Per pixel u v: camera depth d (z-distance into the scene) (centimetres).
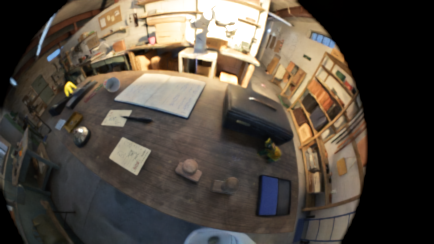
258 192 21.7
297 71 132.0
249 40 100.7
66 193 93.0
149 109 34.7
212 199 21.9
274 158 22.8
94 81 47.4
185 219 19.9
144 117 31.8
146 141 28.8
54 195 85.7
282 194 20.6
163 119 32.4
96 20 76.4
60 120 36.3
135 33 136.7
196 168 19.0
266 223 17.7
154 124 31.5
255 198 21.2
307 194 80.5
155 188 23.1
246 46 95.7
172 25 85.5
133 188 22.9
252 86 212.4
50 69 168.8
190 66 196.6
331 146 59.3
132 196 22.0
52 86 240.7
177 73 47.8
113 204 96.8
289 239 61.5
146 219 92.1
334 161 48.6
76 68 183.5
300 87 143.4
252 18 53.6
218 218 19.8
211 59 80.7
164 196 22.3
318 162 86.6
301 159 118.9
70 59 183.2
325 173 55.7
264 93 202.5
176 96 35.9
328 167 55.2
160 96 36.1
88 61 161.6
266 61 335.7
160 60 148.4
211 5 63.6
